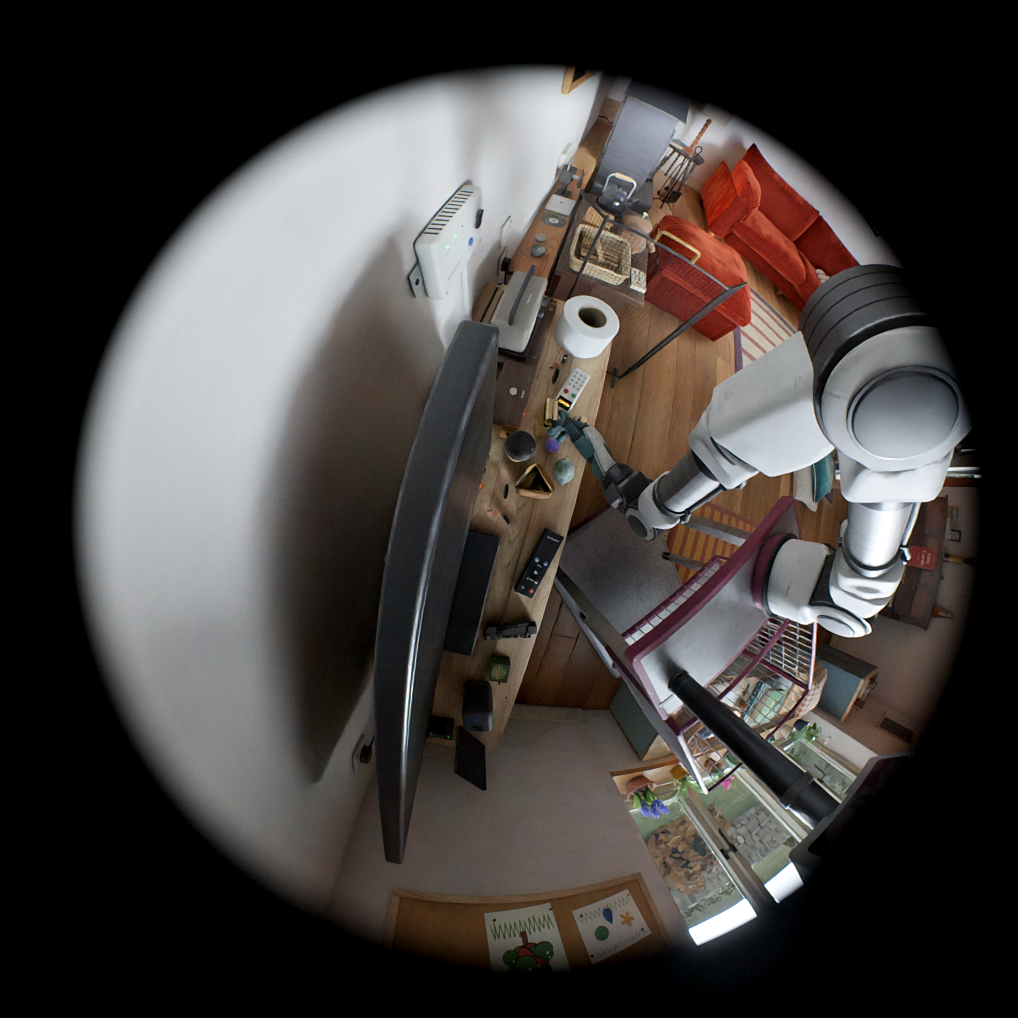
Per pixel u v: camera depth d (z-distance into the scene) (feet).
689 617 1.222
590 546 3.562
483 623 2.207
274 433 0.528
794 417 0.351
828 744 2.703
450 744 2.254
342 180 0.241
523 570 2.202
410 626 0.516
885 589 0.402
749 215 2.692
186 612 0.279
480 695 1.986
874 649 4.133
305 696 0.826
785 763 0.445
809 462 0.399
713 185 2.979
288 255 0.279
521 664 2.283
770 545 1.230
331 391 0.738
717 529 2.241
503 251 1.919
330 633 1.113
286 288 0.335
